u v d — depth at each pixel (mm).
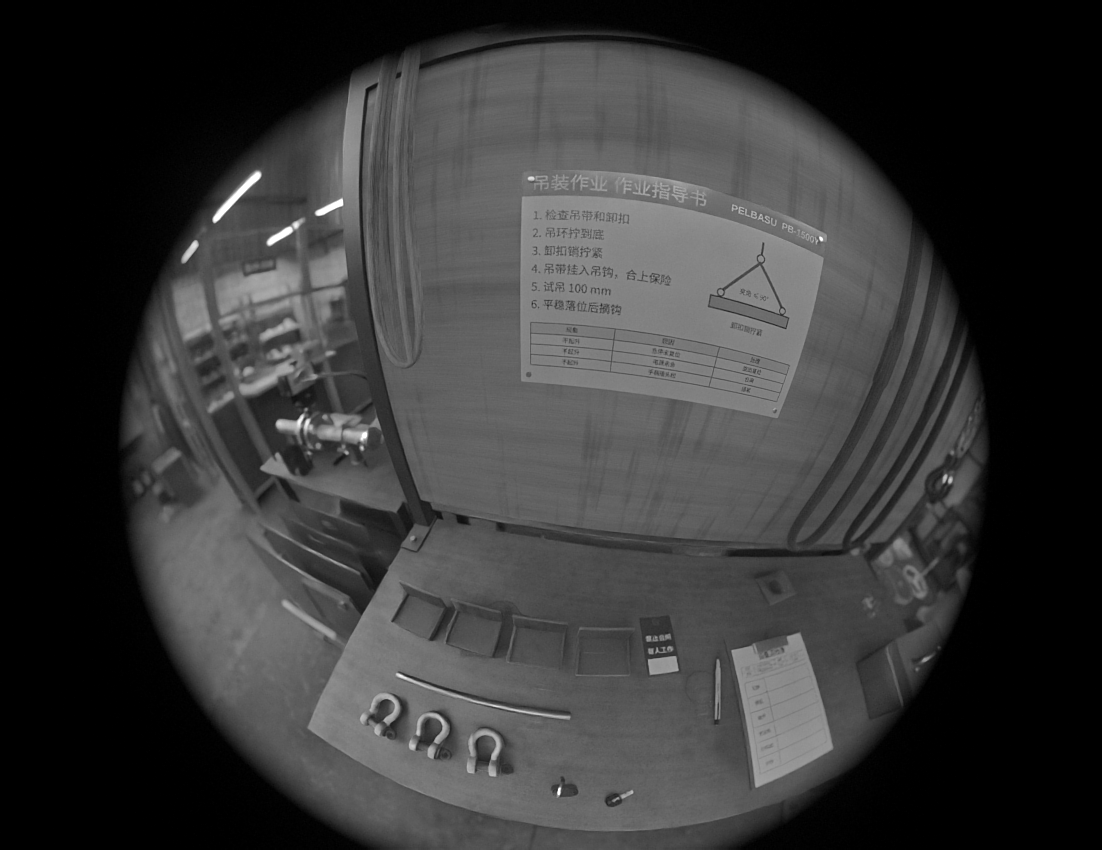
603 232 273
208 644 599
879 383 226
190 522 1199
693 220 241
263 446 1542
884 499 395
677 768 250
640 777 247
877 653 255
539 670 416
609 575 591
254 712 479
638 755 281
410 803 441
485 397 437
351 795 384
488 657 430
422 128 191
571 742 308
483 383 423
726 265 264
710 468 444
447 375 423
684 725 315
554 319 350
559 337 364
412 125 169
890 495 384
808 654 366
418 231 291
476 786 232
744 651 411
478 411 454
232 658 629
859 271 198
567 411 429
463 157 224
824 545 612
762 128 132
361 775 478
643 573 594
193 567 913
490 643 449
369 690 333
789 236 214
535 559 623
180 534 1059
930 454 292
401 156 191
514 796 224
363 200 257
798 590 508
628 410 411
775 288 261
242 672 604
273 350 3564
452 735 301
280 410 1743
